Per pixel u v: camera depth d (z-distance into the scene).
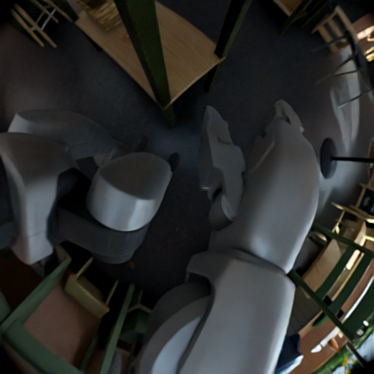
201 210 0.866
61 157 0.105
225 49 0.378
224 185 0.068
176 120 0.771
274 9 0.625
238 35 0.687
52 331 0.363
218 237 0.070
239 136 0.810
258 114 0.795
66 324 0.492
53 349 0.272
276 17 0.646
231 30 0.283
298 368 0.499
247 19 0.656
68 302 0.641
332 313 0.240
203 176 0.087
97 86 0.686
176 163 0.784
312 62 0.734
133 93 0.722
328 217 0.998
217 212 0.069
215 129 0.089
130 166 0.160
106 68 0.670
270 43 0.702
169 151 0.797
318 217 0.977
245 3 0.179
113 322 0.753
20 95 0.566
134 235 0.135
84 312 0.697
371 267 0.561
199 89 0.749
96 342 0.539
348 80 0.769
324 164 0.875
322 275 0.533
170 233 0.876
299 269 0.996
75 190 0.119
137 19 0.108
